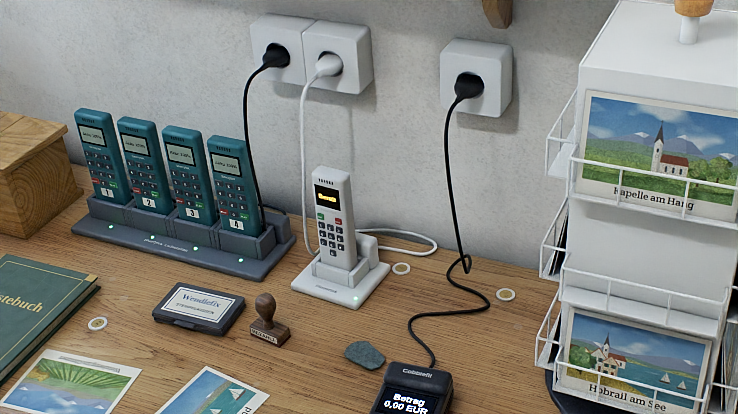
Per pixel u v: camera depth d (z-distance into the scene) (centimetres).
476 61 115.3
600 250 95.5
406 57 124.7
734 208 84.5
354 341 122.3
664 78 82.5
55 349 124.7
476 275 132.0
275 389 116.0
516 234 132.8
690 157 84.4
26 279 134.2
